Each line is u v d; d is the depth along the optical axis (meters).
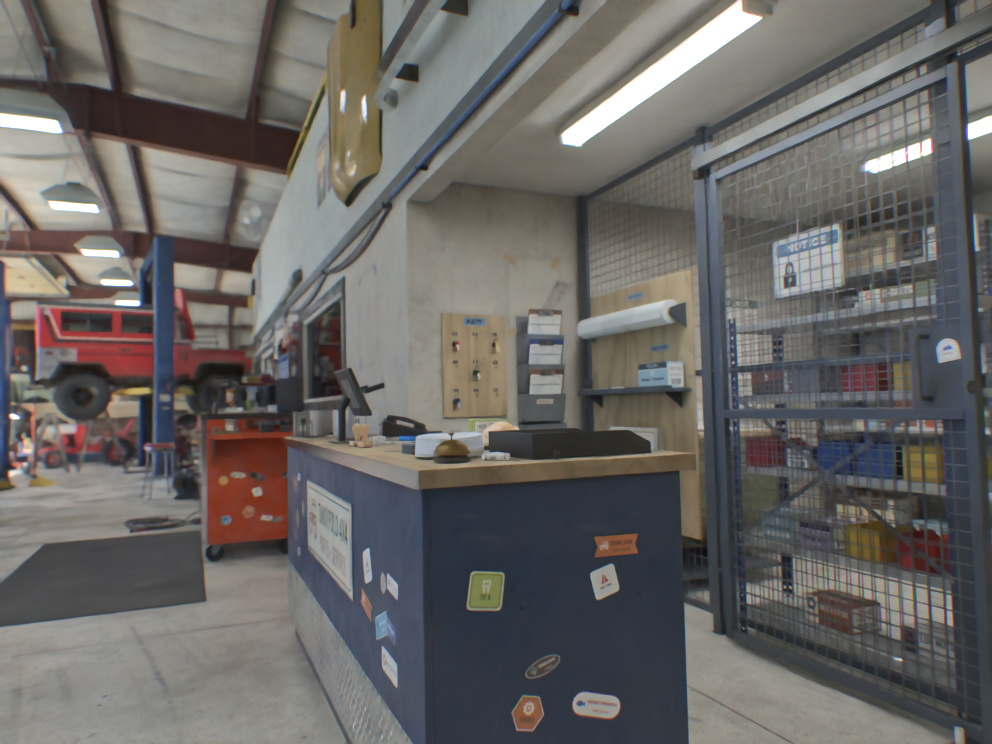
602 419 4.061
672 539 1.662
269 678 2.779
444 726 1.406
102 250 12.284
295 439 3.041
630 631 1.600
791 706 2.417
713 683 2.630
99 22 6.895
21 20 7.107
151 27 7.177
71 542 5.857
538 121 3.217
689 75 2.798
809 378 2.824
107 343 12.123
